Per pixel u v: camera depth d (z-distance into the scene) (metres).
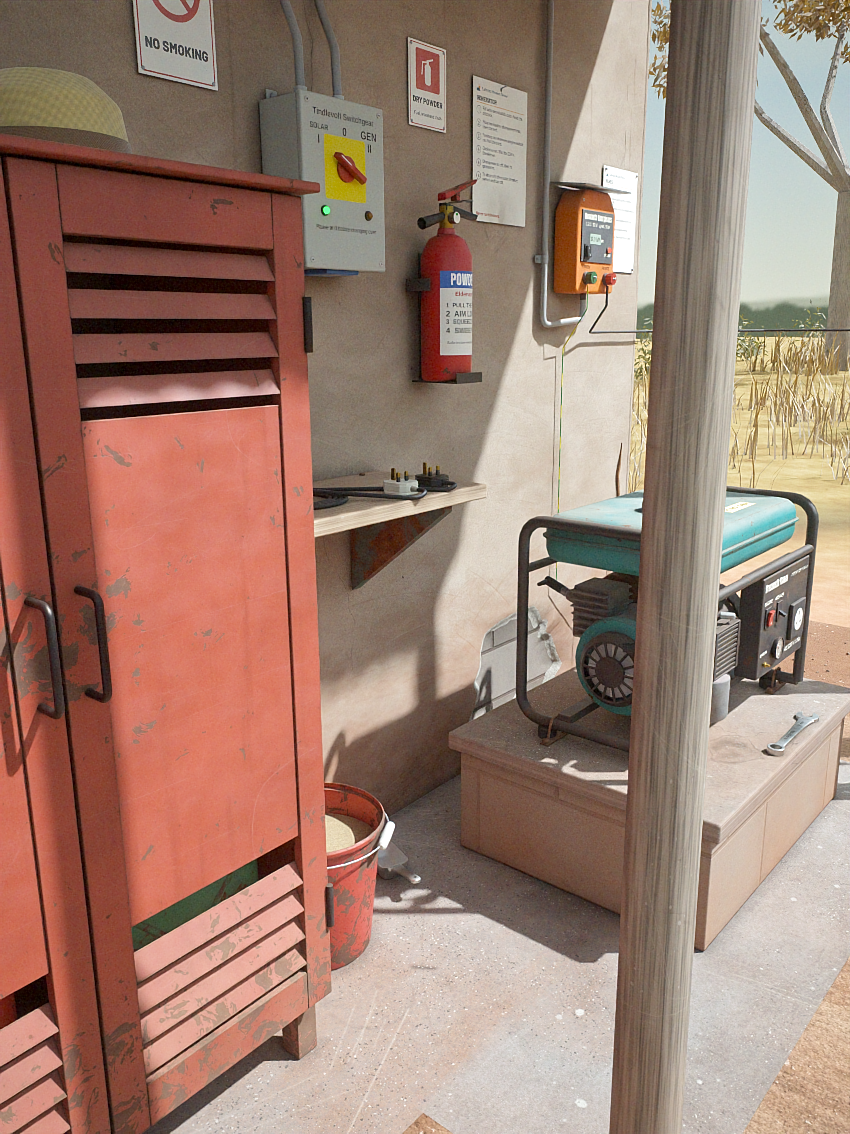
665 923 1.058
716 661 1.782
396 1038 1.531
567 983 1.656
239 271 1.117
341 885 1.635
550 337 2.432
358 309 1.882
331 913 1.416
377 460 1.997
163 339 1.060
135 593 1.074
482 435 2.274
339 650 1.999
